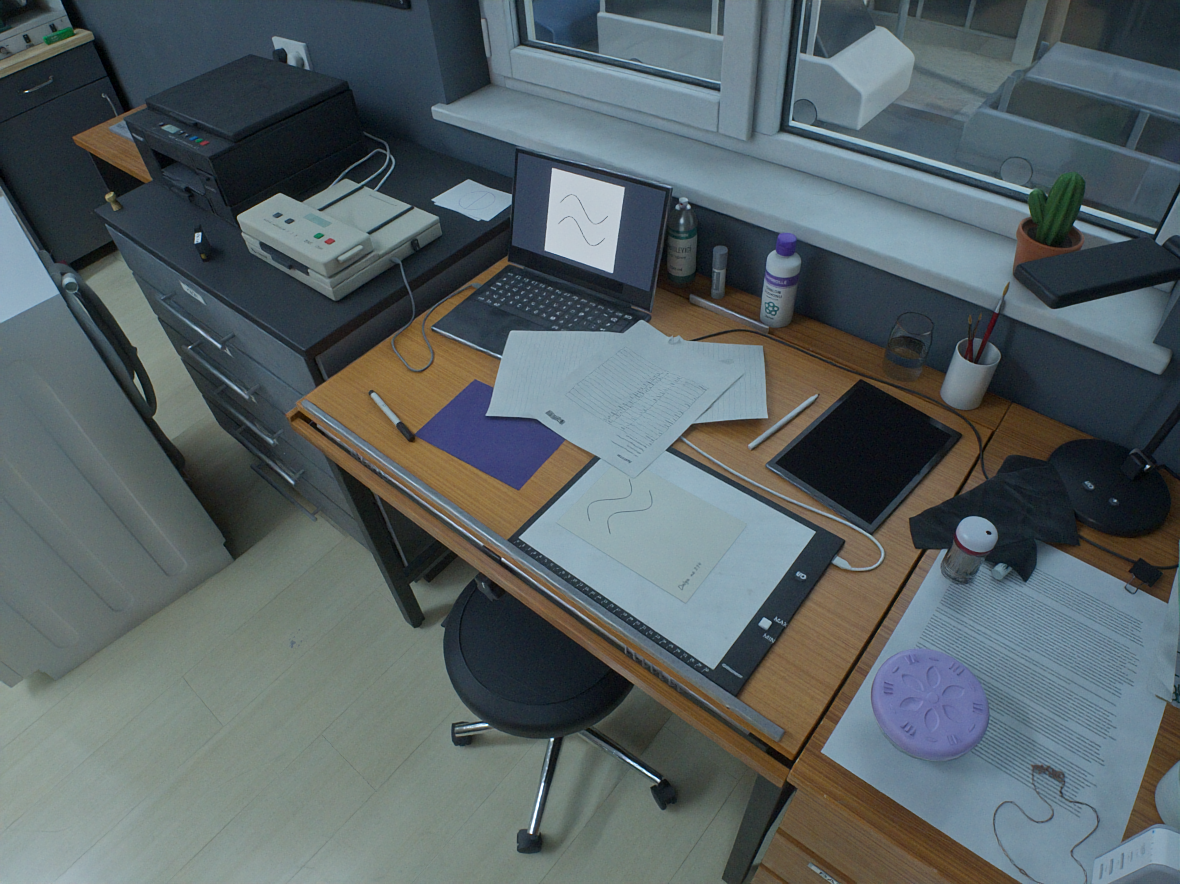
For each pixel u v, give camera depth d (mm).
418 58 1571
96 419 1481
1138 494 960
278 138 1493
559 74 1495
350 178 1634
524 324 1303
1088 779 741
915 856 708
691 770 1508
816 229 1174
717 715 889
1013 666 835
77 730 1629
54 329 1334
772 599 911
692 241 1300
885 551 955
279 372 1402
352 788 1520
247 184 1485
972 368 1057
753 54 1200
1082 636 852
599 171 1240
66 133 2709
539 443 1124
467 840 1438
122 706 1667
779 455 1070
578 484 1055
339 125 1590
